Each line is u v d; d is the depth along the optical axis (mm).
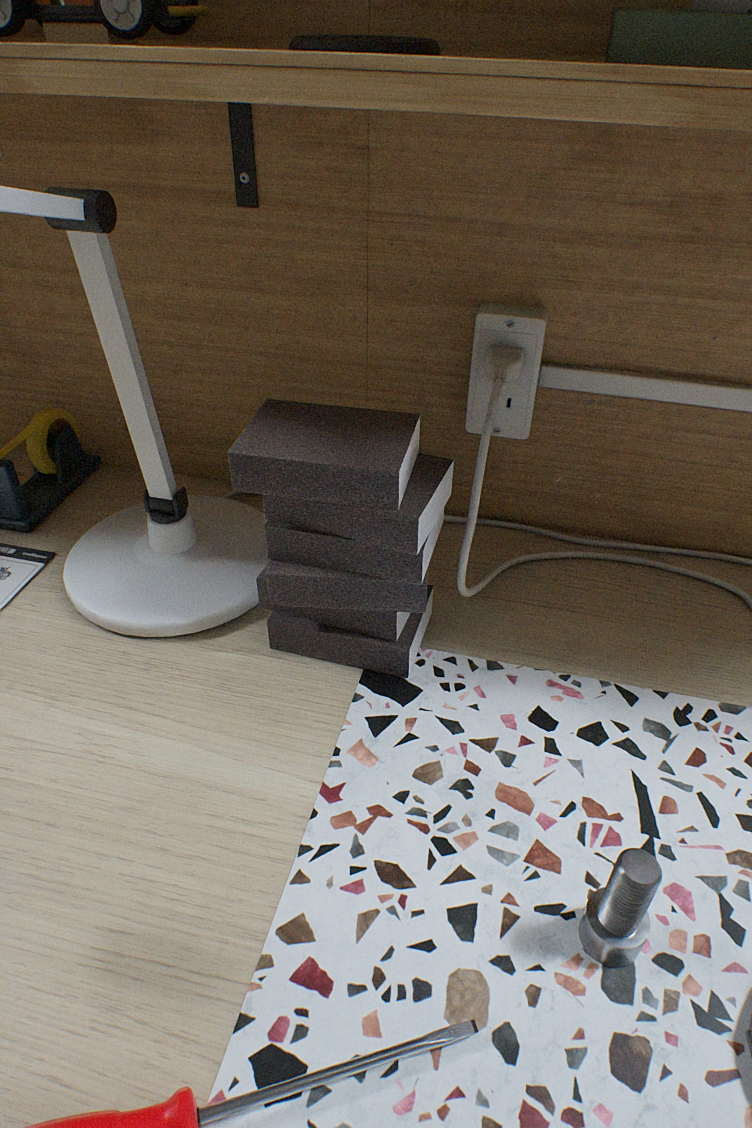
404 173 498
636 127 451
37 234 587
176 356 624
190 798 419
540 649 520
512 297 530
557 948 356
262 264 559
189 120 509
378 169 500
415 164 493
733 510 588
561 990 341
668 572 592
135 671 496
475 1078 312
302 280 559
